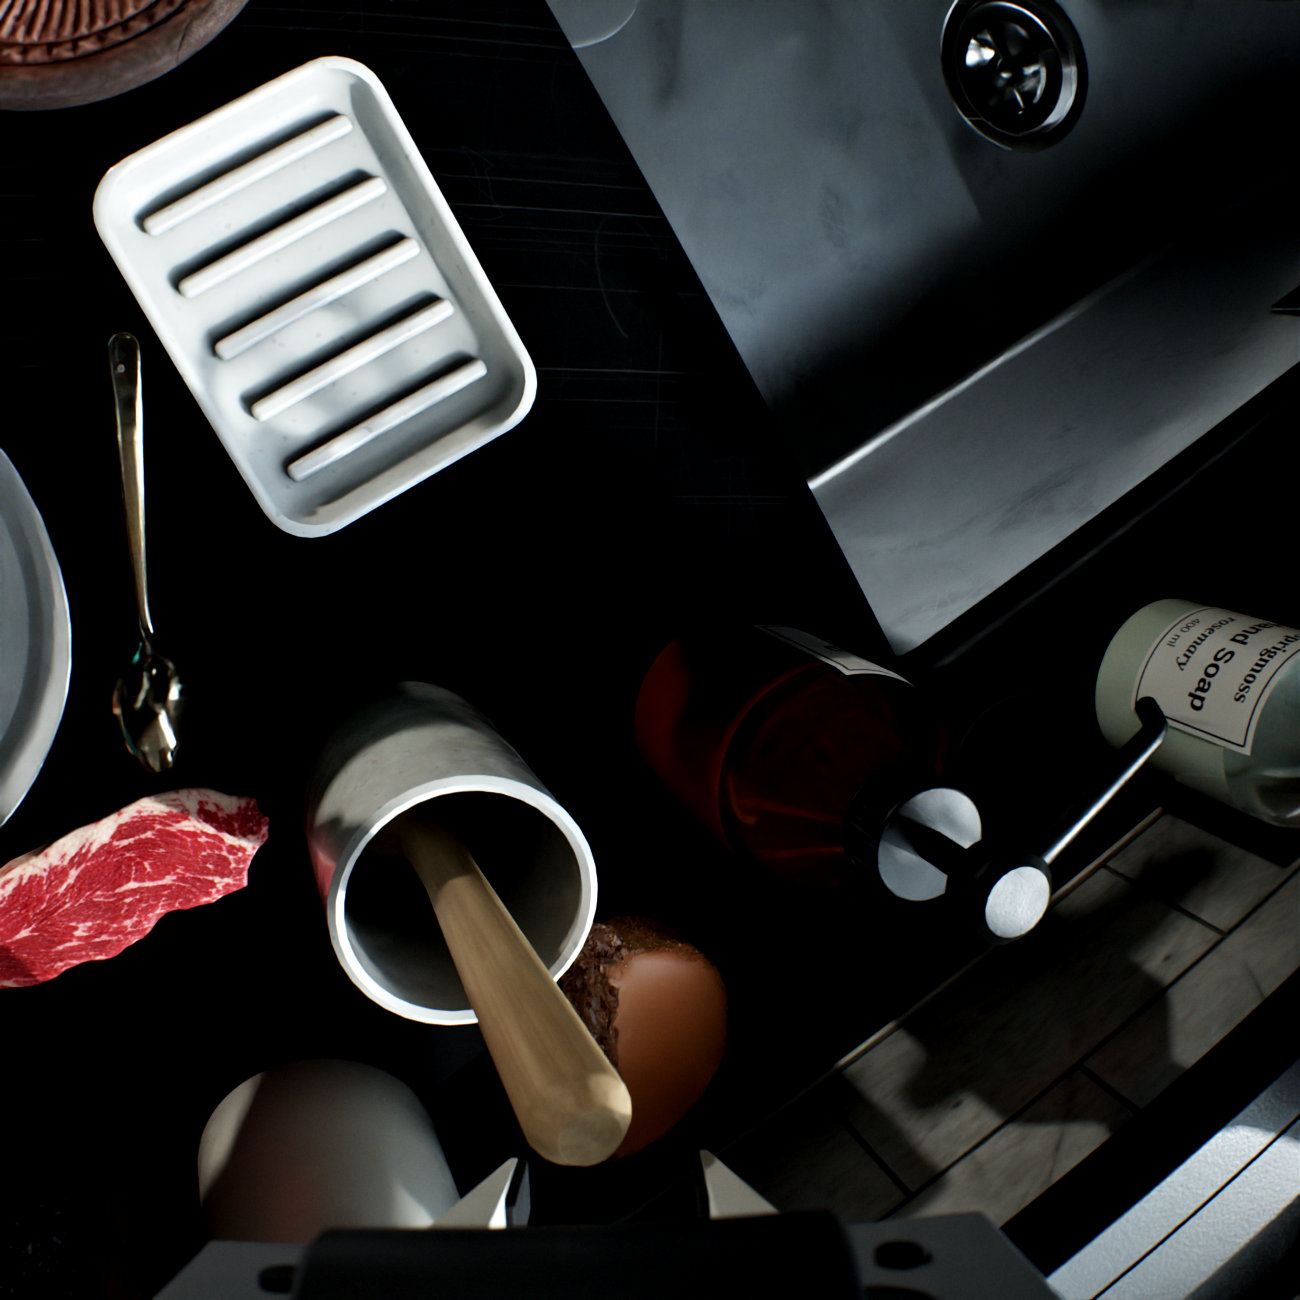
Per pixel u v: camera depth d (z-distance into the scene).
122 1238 0.373
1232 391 0.560
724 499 0.428
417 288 0.375
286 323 0.359
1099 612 0.493
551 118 0.382
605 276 0.399
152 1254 0.413
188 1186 0.413
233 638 0.382
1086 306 0.754
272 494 0.366
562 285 0.395
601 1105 0.220
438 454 0.379
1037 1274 0.131
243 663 0.385
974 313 0.735
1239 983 0.425
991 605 0.500
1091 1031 0.444
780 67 0.665
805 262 0.693
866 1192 0.432
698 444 0.421
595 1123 0.219
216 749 0.387
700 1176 0.234
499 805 0.414
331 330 0.369
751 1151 0.478
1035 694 0.490
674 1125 0.437
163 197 0.344
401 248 0.365
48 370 0.347
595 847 0.439
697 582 0.431
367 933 0.349
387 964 0.337
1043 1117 0.421
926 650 0.496
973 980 0.500
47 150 0.334
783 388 0.703
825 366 0.709
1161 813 0.524
